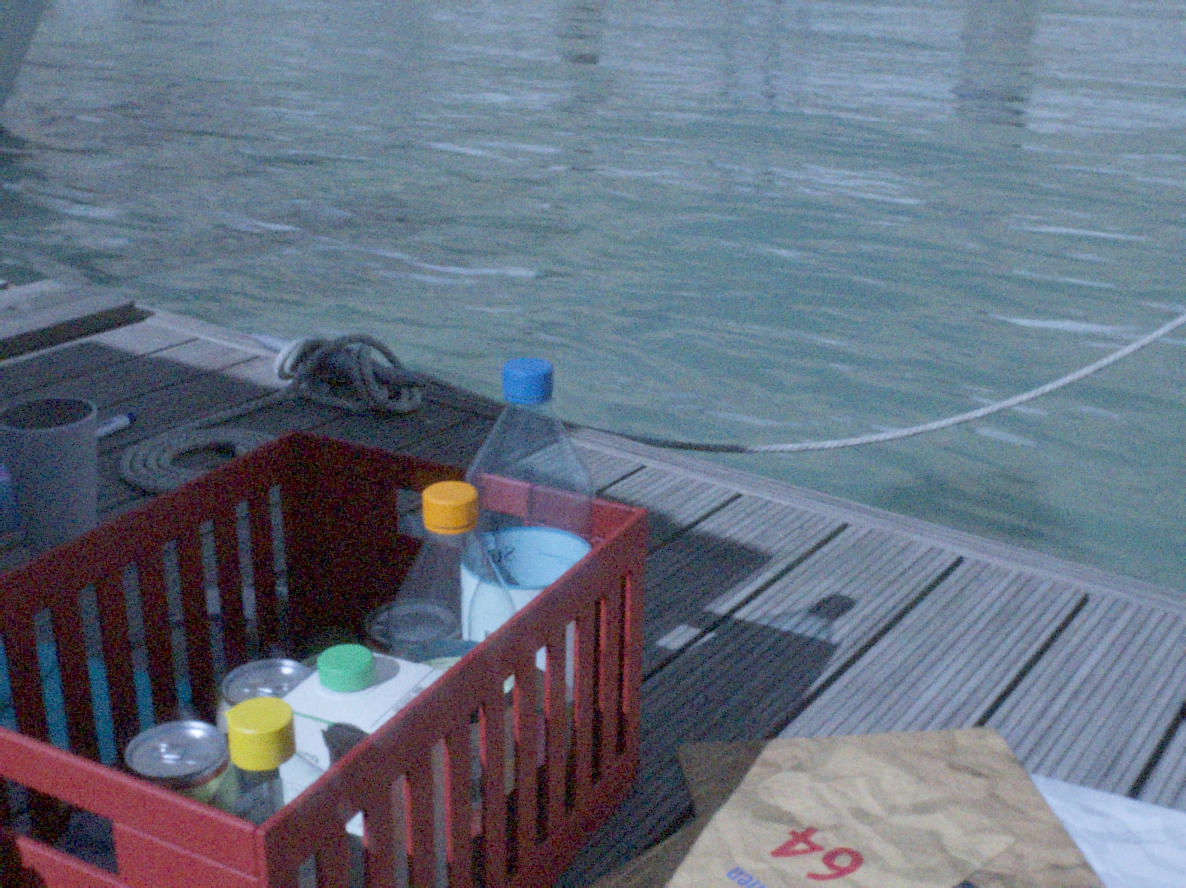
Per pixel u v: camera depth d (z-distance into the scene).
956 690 1.176
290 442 1.082
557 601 0.863
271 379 1.851
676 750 1.087
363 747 0.699
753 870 0.955
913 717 1.137
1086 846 0.986
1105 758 1.087
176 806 0.658
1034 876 0.954
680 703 1.149
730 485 1.560
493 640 0.799
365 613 1.113
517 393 0.892
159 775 0.780
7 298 2.171
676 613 1.287
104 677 1.165
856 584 1.346
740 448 2.005
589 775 0.963
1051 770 1.072
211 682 1.053
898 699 1.161
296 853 0.662
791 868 0.958
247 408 1.724
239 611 1.067
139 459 1.564
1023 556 1.407
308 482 1.096
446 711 0.765
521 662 0.835
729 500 1.528
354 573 1.105
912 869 0.956
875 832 0.993
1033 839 0.990
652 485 1.553
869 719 1.133
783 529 1.455
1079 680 1.192
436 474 1.035
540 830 0.980
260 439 1.624
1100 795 1.041
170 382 1.833
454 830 0.802
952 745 1.096
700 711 1.138
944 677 1.194
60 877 0.721
